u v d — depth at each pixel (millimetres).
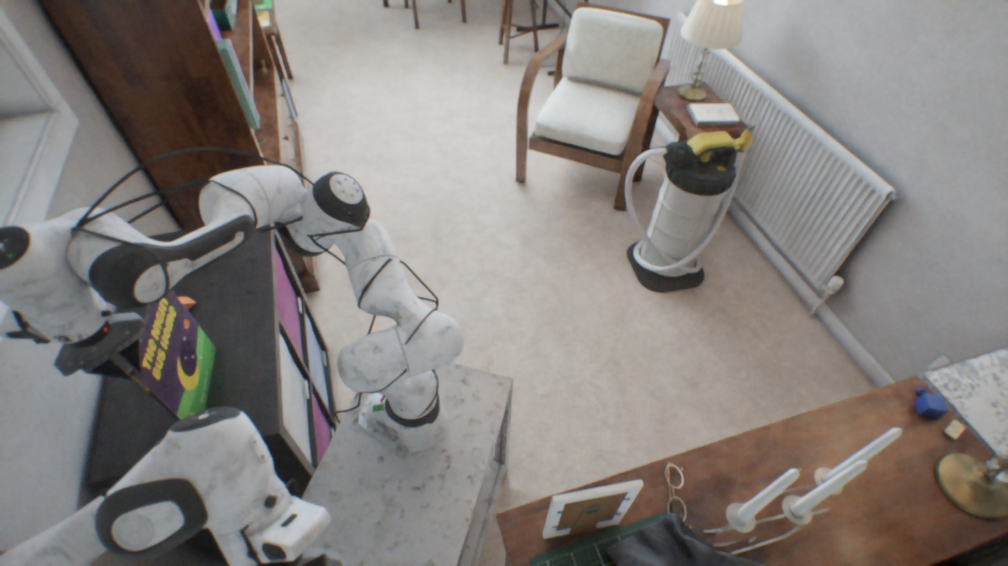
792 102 2295
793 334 2345
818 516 1067
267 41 2964
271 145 2362
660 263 2442
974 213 1695
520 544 1019
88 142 1470
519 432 2014
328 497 1199
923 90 1762
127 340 893
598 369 2203
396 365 1010
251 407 1227
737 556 1015
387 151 3139
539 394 2121
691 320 2381
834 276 2285
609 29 2681
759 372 2213
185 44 1540
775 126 2355
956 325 1829
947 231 1788
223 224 850
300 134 3108
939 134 1744
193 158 1802
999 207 1624
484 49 3996
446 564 1117
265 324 1379
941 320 1876
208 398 1239
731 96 2584
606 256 2626
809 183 2245
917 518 1070
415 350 1019
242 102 1758
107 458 1141
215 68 1613
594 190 2954
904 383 1274
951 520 1069
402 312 1042
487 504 1694
